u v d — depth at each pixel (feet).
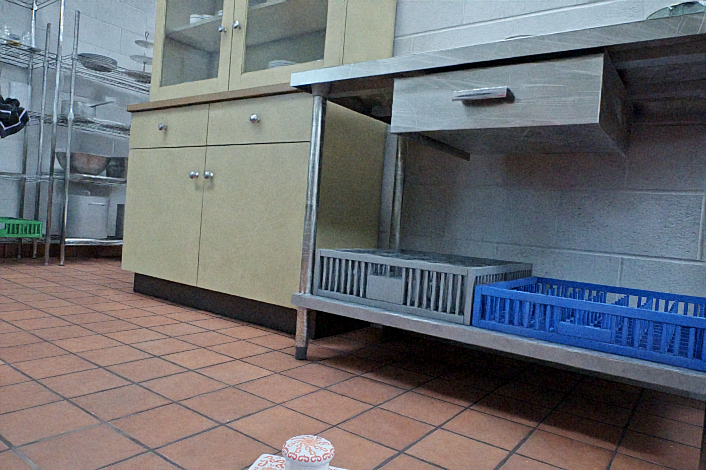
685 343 3.667
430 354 5.496
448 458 3.039
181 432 3.107
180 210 6.918
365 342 5.816
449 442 3.269
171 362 4.494
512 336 3.659
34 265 10.037
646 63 3.553
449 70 4.352
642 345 3.518
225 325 6.119
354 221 6.186
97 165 11.008
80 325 5.548
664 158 4.778
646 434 3.649
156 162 7.289
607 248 5.056
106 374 4.041
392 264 4.351
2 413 3.158
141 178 7.514
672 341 3.716
